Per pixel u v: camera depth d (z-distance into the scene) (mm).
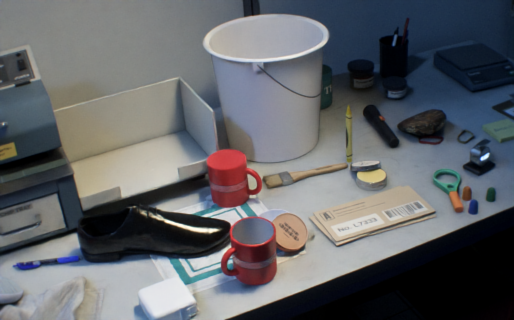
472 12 2209
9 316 1225
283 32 1728
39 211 1410
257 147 1634
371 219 1427
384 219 1423
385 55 1958
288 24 1714
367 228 1402
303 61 1533
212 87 1929
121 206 1543
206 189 1577
